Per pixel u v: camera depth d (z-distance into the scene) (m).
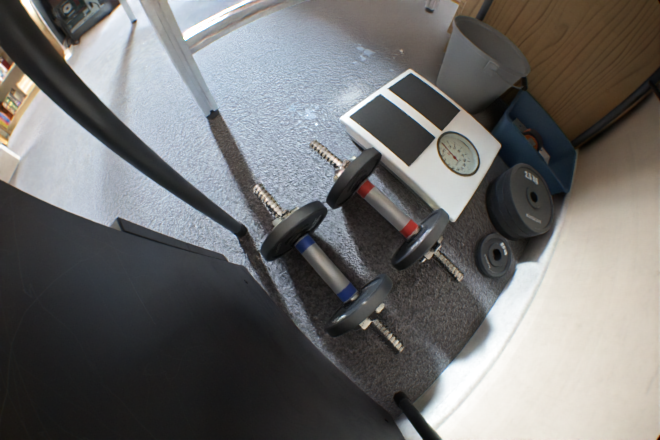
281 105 0.497
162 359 0.080
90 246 0.081
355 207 0.436
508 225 0.390
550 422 0.107
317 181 0.447
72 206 0.417
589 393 0.087
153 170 0.158
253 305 0.273
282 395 0.145
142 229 0.154
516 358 0.243
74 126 0.498
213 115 0.476
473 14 0.412
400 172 0.413
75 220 0.077
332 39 0.578
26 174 0.445
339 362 0.360
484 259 0.393
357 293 0.321
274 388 0.146
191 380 0.085
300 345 0.299
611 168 0.240
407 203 0.441
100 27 0.776
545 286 0.296
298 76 0.526
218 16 0.301
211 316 0.159
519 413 0.158
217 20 0.294
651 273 0.076
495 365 0.271
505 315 0.332
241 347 0.160
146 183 0.439
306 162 0.458
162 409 0.056
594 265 0.202
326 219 0.428
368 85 0.523
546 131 0.444
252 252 0.408
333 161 0.384
